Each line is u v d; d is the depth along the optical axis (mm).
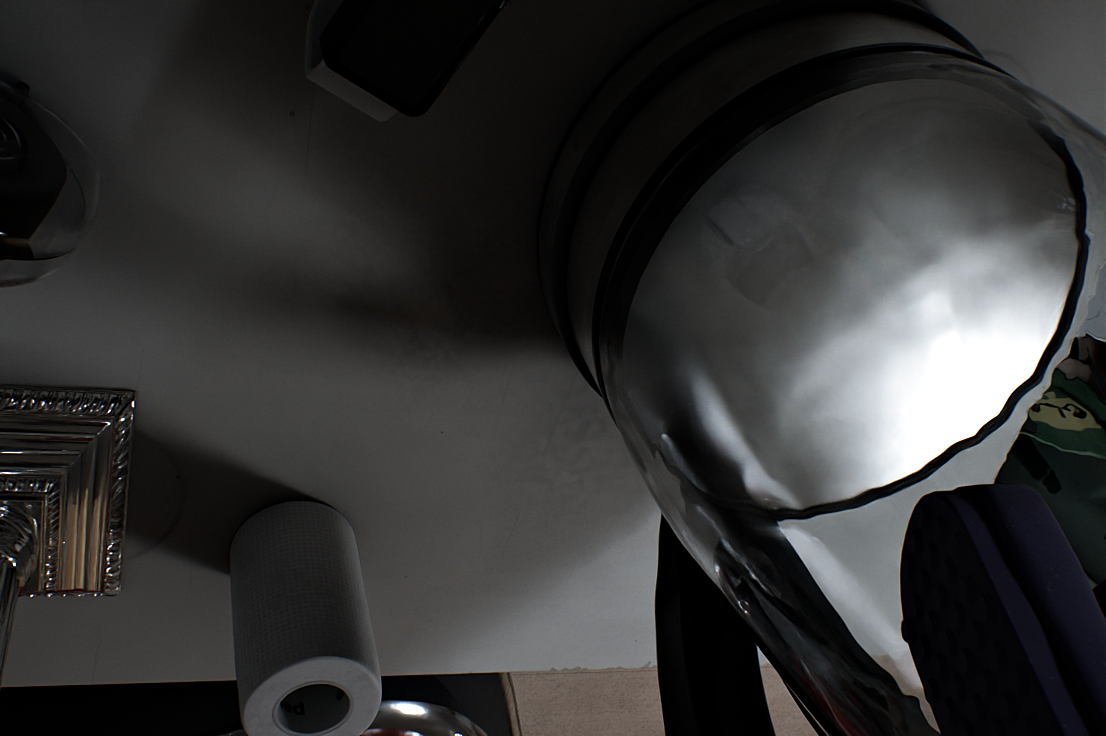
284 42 325
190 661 441
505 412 416
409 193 360
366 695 366
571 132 358
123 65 317
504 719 750
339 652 356
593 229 339
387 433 407
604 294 328
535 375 411
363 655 363
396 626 459
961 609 122
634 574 480
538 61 348
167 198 340
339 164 349
